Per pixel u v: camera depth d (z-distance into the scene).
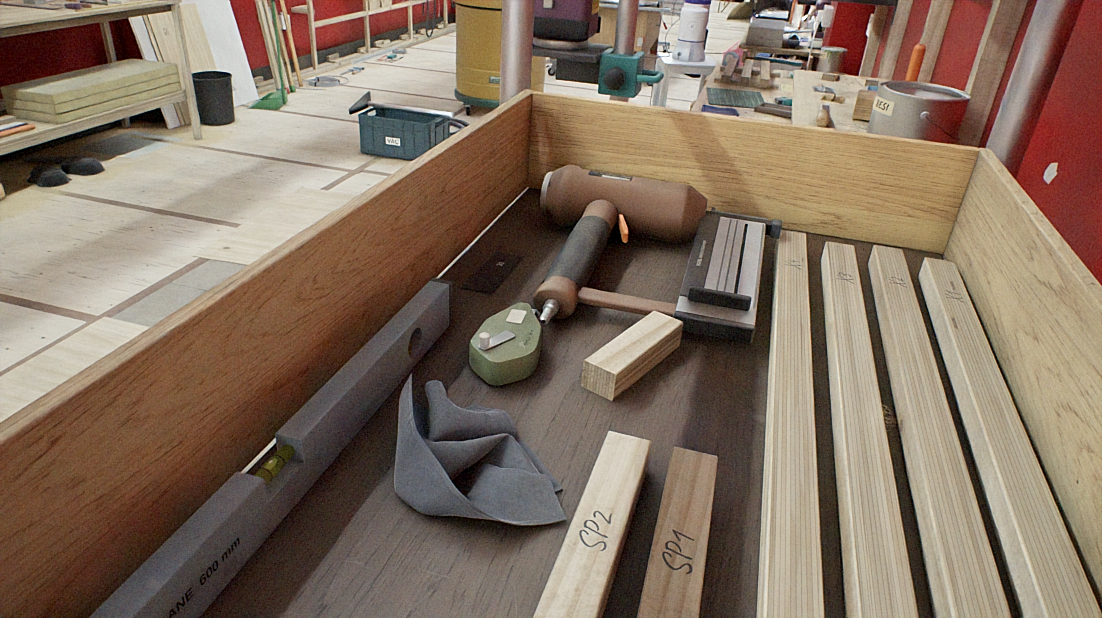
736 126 1.047
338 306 0.674
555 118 1.118
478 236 1.035
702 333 0.780
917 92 1.449
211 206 3.646
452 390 0.690
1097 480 0.537
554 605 0.451
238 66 5.302
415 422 0.622
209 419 0.528
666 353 0.758
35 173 3.766
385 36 7.722
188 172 4.049
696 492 0.545
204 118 4.823
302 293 0.612
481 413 0.622
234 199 3.742
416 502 0.546
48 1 3.864
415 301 0.731
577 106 1.100
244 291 0.538
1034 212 0.769
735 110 2.721
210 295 0.516
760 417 0.681
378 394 0.653
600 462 0.568
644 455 0.578
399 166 4.329
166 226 3.409
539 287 0.807
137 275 2.977
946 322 0.804
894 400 0.711
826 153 1.028
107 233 3.308
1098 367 0.567
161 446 0.485
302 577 0.495
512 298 0.855
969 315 0.819
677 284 0.912
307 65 6.516
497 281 0.883
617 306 0.805
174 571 0.432
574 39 1.275
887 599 0.469
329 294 0.655
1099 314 0.581
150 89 4.189
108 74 4.022
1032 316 0.706
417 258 0.823
